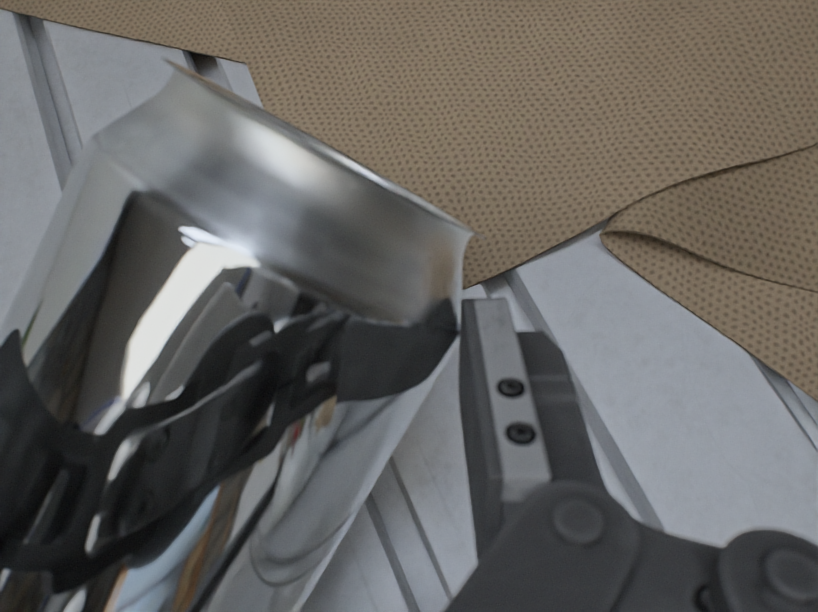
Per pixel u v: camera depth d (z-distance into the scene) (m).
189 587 0.095
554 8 0.226
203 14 0.244
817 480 0.166
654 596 0.067
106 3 0.252
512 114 0.212
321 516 0.102
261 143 0.088
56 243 0.094
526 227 0.196
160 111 0.094
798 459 0.168
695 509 0.166
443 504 0.173
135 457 0.088
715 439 0.172
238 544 0.095
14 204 0.224
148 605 0.094
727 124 0.194
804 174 0.192
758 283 0.184
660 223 0.184
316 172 0.088
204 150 0.088
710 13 0.208
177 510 0.090
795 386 0.183
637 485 0.170
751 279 0.185
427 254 0.098
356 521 0.174
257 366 0.087
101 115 0.234
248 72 0.234
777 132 0.195
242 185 0.086
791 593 0.060
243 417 0.088
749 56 0.201
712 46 0.203
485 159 0.208
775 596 0.062
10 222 0.221
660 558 0.071
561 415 0.088
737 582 0.063
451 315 0.105
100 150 0.093
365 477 0.107
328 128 0.219
